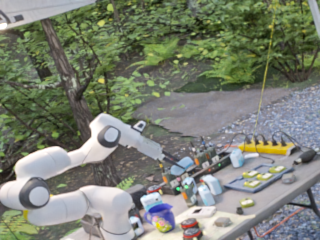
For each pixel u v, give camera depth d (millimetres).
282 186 2478
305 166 2623
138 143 2154
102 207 1995
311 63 6874
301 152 2810
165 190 2752
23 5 2444
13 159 5787
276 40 6532
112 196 1976
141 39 10839
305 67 7291
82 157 2105
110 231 2057
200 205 2527
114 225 2042
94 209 2043
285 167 2612
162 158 2139
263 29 6627
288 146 2852
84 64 9898
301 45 6863
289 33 6505
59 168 1906
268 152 2921
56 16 5676
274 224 3567
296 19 6367
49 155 1892
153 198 2588
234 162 2841
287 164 2709
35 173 1846
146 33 10687
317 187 3938
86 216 2493
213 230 2250
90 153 2110
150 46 10259
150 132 6475
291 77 7002
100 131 2073
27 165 1842
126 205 1984
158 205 2392
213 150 2897
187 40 9692
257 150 2977
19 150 6179
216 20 9574
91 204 2039
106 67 5234
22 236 3834
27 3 2455
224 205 2455
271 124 5638
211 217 2372
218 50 9190
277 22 6423
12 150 6025
